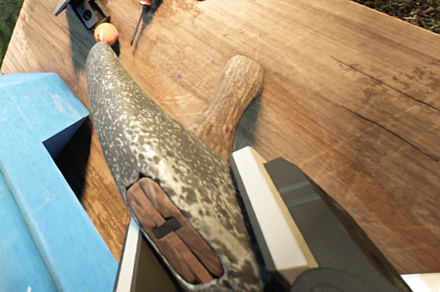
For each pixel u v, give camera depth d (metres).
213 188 0.059
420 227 0.180
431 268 0.178
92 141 0.436
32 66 0.564
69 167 0.493
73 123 0.370
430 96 0.172
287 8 0.224
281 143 0.236
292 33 0.223
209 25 0.275
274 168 0.057
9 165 0.269
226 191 0.060
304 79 0.220
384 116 0.188
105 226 0.431
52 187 0.268
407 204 0.183
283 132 0.234
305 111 0.221
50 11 0.493
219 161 0.070
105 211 0.427
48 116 0.358
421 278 0.156
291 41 0.224
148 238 0.062
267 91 0.241
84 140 0.452
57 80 0.449
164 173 0.060
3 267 0.189
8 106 0.341
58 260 0.213
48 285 0.191
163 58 0.320
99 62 0.107
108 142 0.078
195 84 0.292
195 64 0.290
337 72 0.204
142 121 0.073
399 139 0.184
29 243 0.210
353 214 0.205
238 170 0.060
